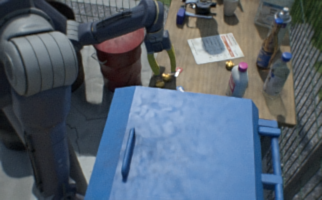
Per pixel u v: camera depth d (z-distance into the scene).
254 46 1.397
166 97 1.043
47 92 0.628
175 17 1.502
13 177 1.838
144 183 0.867
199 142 0.946
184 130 0.970
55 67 0.603
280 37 1.316
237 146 0.941
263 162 1.931
